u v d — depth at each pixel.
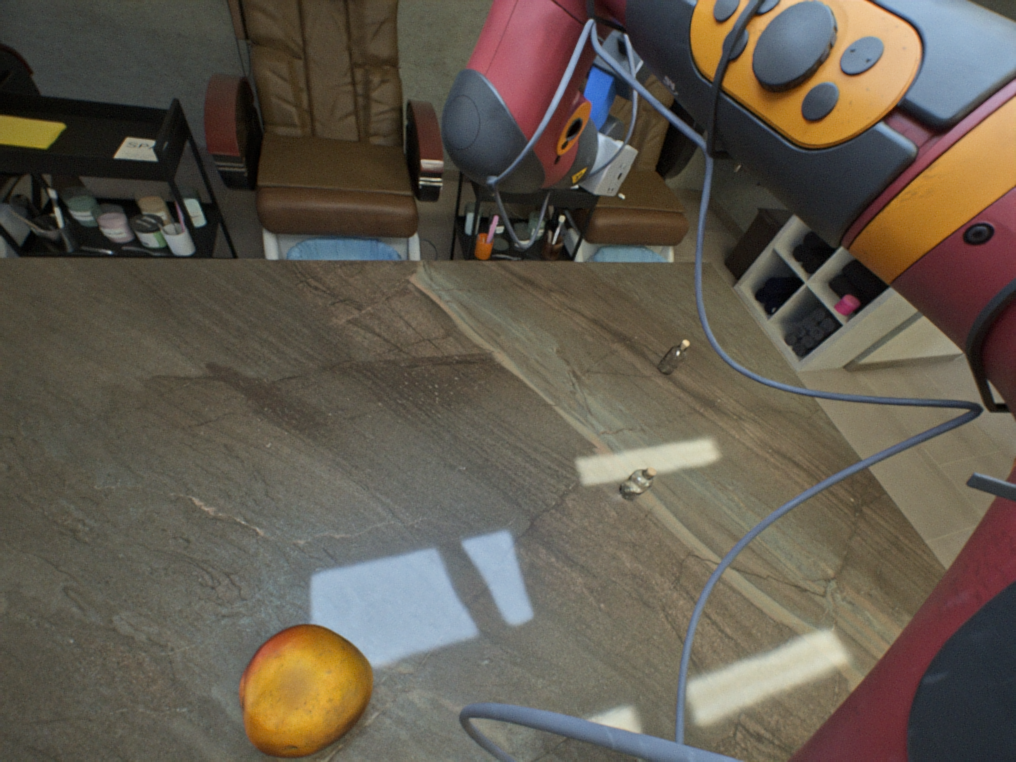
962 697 0.081
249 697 0.449
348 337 0.883
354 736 0.526
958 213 0.161
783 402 1.069
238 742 0.500
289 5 1.560
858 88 0.172
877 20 0.169
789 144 0.198
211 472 0.669
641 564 0.738
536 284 1.124
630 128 0.425
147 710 0.499
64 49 1.997
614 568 0.723
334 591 0.612
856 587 0.807
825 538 0.856
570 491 0.790
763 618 0.730
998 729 0.075
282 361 0.815
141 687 0.509
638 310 1.157
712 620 0.709
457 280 1.063
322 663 0.477
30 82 1.491
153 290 0.843
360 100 1.795
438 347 0.922
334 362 0.840
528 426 0.854
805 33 0.176
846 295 2.359
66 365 0.717
